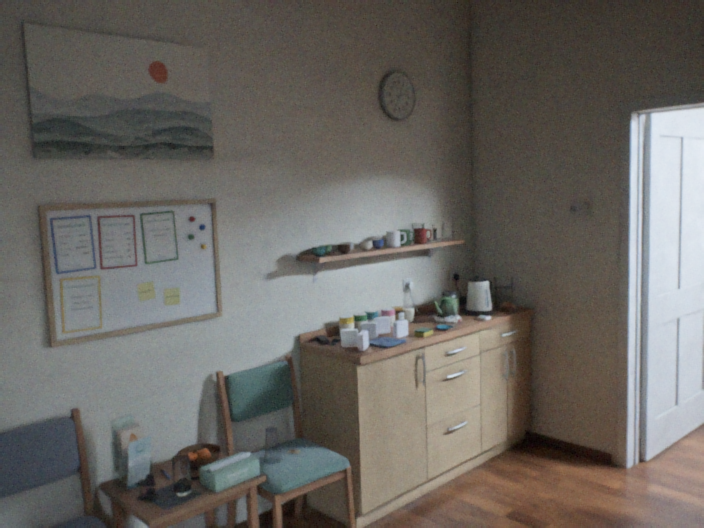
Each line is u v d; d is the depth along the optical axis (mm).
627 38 3566
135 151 2719
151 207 2800
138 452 2602
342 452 3243
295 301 3395
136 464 2609
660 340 3941
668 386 4061
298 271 3398
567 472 3788
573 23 3781
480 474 3803
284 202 3309
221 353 3099
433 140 4096
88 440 2678
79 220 2588
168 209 2855
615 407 3836
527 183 4109
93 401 2683
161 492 2573
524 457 4017
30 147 2461
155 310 2839
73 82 2530
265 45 3175
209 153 2963
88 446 2679
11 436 2394
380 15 3709
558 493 3536
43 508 2568
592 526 3185
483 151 4325
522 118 4087
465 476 3784
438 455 3576
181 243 2908
